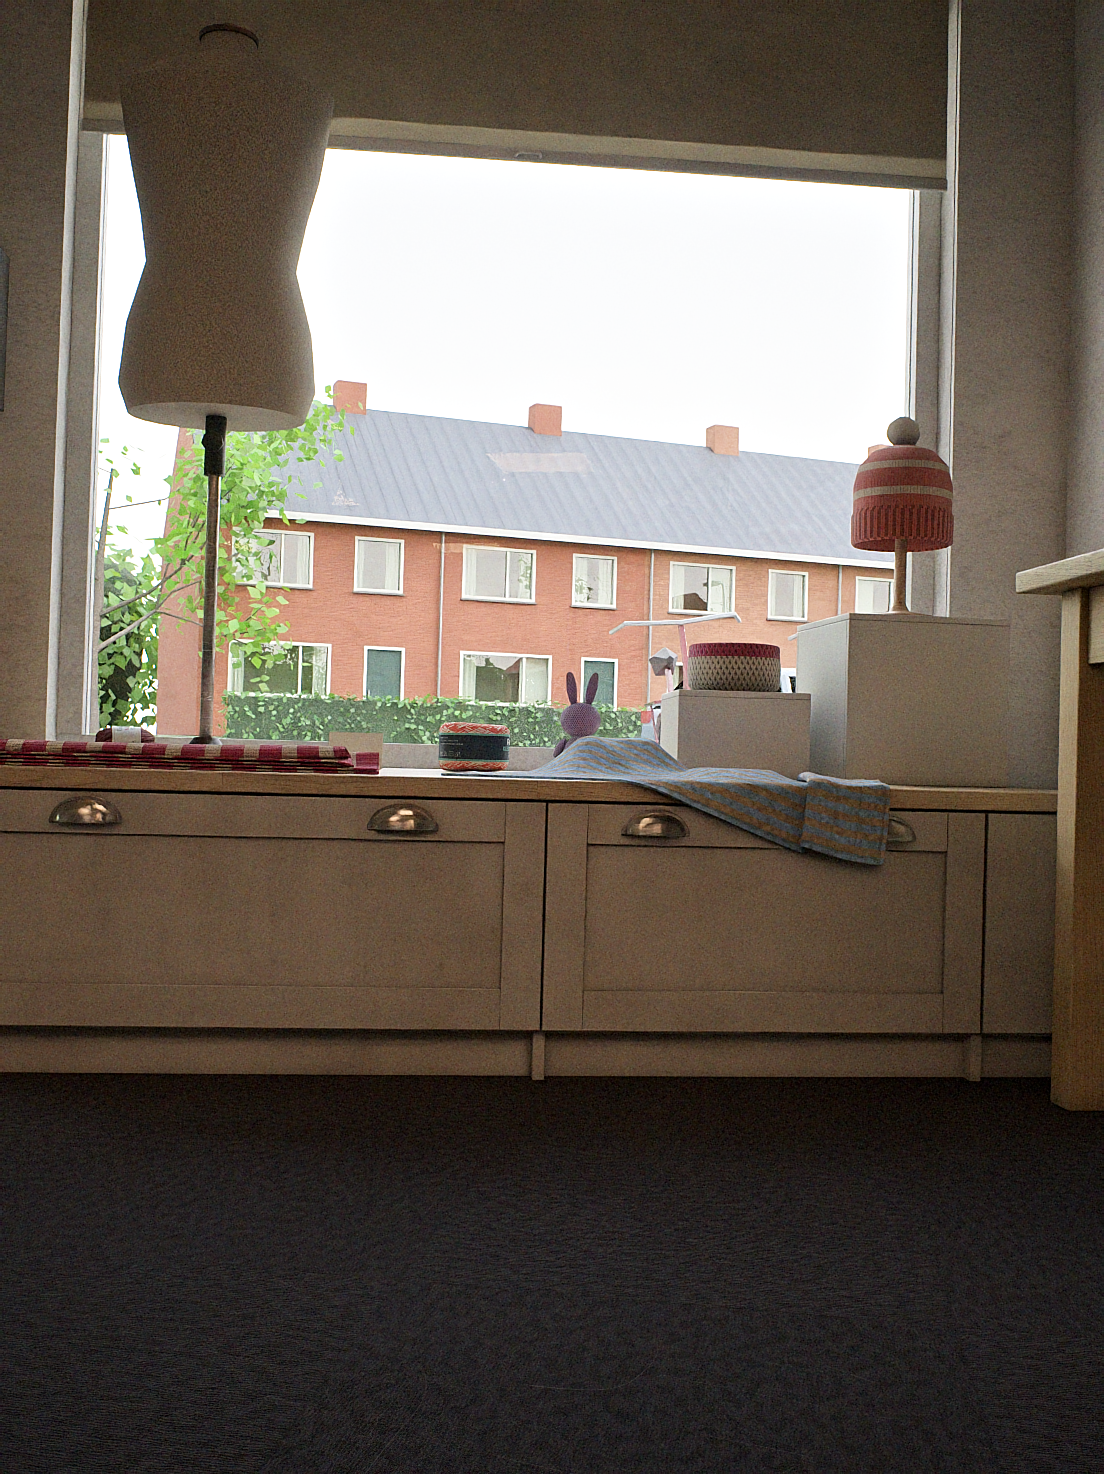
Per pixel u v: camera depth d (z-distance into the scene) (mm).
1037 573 2129
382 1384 1132
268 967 2152
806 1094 2156
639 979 2209
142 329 2440
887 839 2216
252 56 2496
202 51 2480
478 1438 1047
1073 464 3038
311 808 2154
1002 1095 2182
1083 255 3017
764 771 2343
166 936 2137
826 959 2240
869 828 2215
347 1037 2202
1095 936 2097
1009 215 3060
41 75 2857
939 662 2597
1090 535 2954
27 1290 1302
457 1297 1318
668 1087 2178
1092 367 2965
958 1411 1111
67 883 2124
